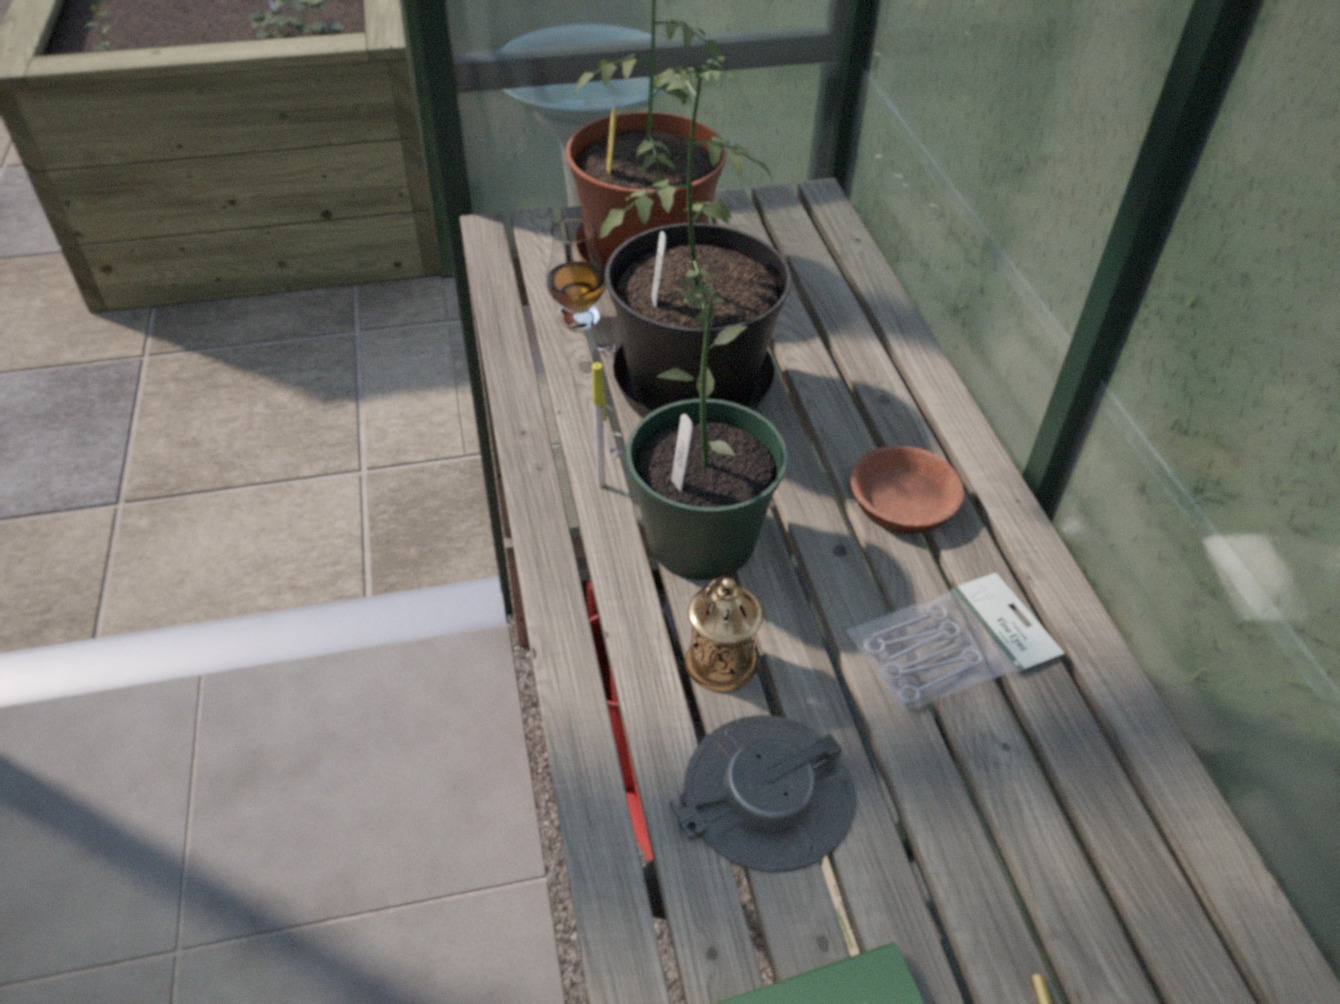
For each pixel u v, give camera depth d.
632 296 1.035
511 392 1.124
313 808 1.699
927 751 0.841
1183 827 0.800
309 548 2.075
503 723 1.811
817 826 0.795
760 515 0.909
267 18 2.363
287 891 1.607
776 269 1.063
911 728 0.855
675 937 0.738
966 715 0.864
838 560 0.974
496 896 1.607
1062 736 0.852
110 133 2.280
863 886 0.765
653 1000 0.710
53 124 2.243
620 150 1.223
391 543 2.088
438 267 2.680
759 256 1.082
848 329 1.207
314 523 2.120
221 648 1.906
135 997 1.500
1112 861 0.781
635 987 0.715
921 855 0.784
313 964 1.535
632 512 1.010
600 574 0.958
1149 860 0.782
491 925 1.577
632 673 0.886
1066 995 0.729
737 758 0.809
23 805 1.694
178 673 1.871
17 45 2.250
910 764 0.833
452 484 2.200
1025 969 0.727
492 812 1.700
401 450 2.266
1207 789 0.822
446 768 1.751
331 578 2.025
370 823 1.683
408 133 2.420
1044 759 0.846
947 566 0.974
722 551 0.920
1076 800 0.814
